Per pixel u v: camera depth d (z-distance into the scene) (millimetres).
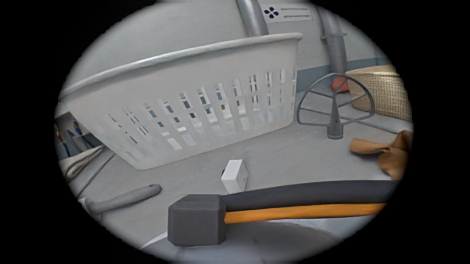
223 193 223
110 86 242
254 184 227
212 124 338
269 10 715
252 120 364
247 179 242
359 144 214
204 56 263
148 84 260
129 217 207
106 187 306
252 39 261
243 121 524
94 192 293
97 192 292
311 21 787
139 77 250
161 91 273
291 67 328
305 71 914
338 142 278
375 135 265
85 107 246
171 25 655
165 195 246
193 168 311
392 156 168
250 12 622
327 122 373
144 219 199
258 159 289
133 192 233
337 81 664
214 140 361
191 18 661
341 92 618
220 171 280
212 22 691
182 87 280
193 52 247
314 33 823
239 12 695
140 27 624
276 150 305
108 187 305
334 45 795
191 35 697
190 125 324
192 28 683
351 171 200
